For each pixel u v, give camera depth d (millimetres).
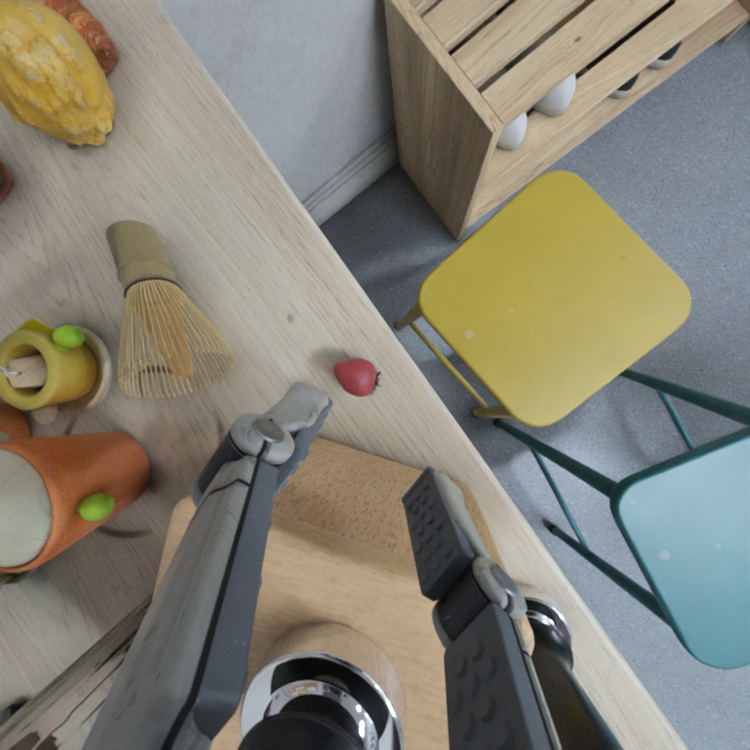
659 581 444
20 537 158
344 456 187
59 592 248
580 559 890
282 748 76
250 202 214
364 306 205
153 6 220
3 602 257
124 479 205
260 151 213
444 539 73
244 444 50
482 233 464
